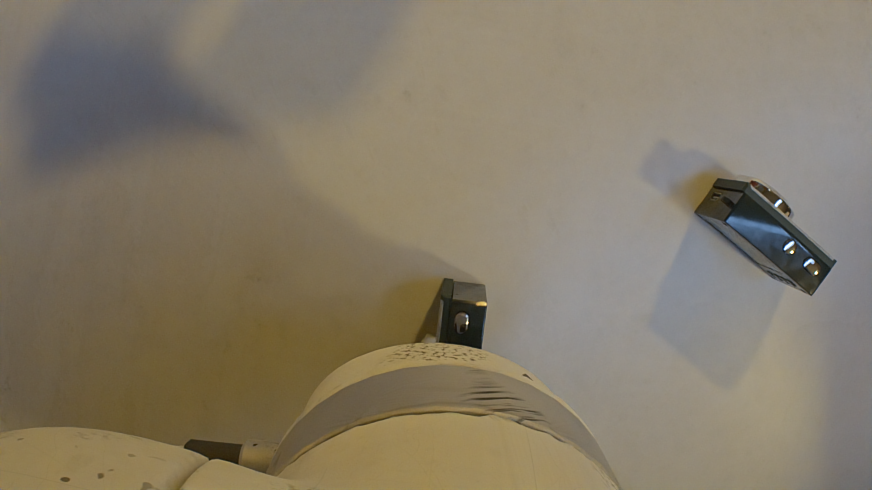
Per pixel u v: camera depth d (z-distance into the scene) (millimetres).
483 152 238
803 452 248
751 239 206
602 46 230
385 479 85
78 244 254
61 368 263
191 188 247
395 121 239
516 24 231
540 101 234
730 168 234
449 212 243
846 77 225
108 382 262
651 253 240
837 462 248
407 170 241
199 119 243
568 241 241
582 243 241
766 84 228
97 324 258
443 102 237
